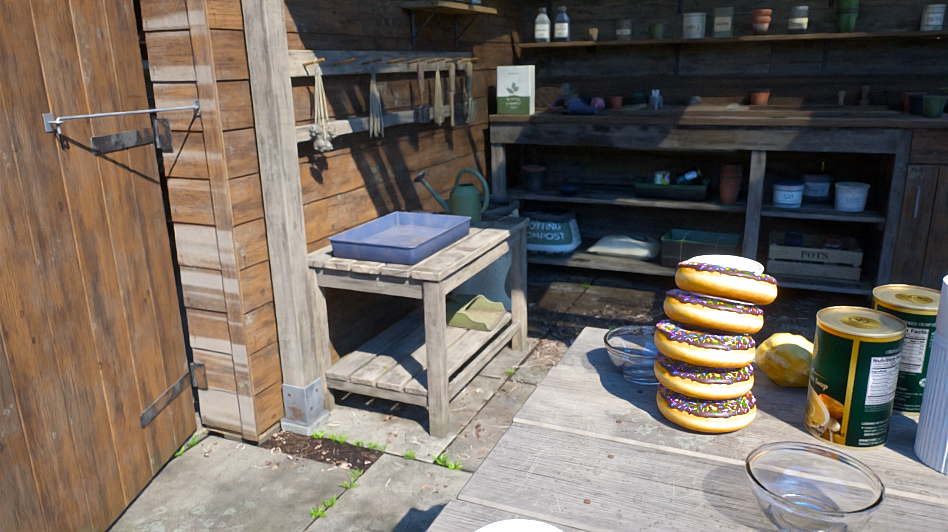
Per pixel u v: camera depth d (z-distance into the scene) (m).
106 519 1.778
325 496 1.936
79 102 1.674
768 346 0.816
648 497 0.624
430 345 2.143
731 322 0.704
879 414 0.681
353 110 2.526
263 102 1.998
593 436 0.733
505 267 3.124
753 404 0.728
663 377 0.739
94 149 1.727
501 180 3.654
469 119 3.468
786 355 0.799
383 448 2.173
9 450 1.442
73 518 1.647
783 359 0.801
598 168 4.051
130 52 1.893
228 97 1.958
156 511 1.888
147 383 1.974
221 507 1.898
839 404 0.687
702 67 3.682
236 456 2.148
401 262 2.146
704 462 0.676
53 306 1.579
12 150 1.459
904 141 2.885
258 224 2.122
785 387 0.826
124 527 1.825
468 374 2.387
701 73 3.694
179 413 2.157
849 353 0.670
